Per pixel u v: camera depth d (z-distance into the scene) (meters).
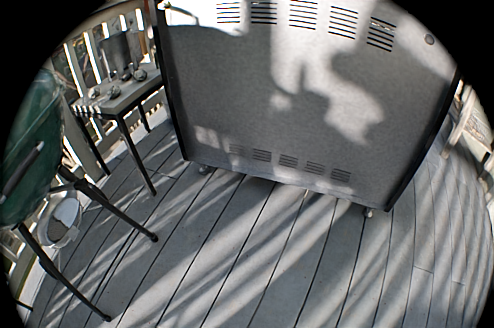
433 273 0.779
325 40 0.439
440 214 0.946
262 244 0.894
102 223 0.953
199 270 0.837
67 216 0.618
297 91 0.602
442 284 0.735
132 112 1.193
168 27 0.502
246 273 0.831
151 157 1.183
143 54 0.723
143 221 0.957
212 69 0.616
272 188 1.046
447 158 1.213
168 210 0.987
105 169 1.081
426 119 0.483
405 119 0.523
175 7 0.435
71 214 0.623
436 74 0.356
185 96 0.733
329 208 0.980
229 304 0.766
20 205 0.300
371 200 0.847
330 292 0.778
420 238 0.876
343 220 0.945
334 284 0.794
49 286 0.748
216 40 0.525
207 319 0.735
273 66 0.557
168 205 1.002
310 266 0.839
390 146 0.622
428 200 0.998
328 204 0.991
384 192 0.786
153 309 0.747
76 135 0.852
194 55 0.583
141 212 0.984
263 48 0.516
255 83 0.622
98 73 0.817
